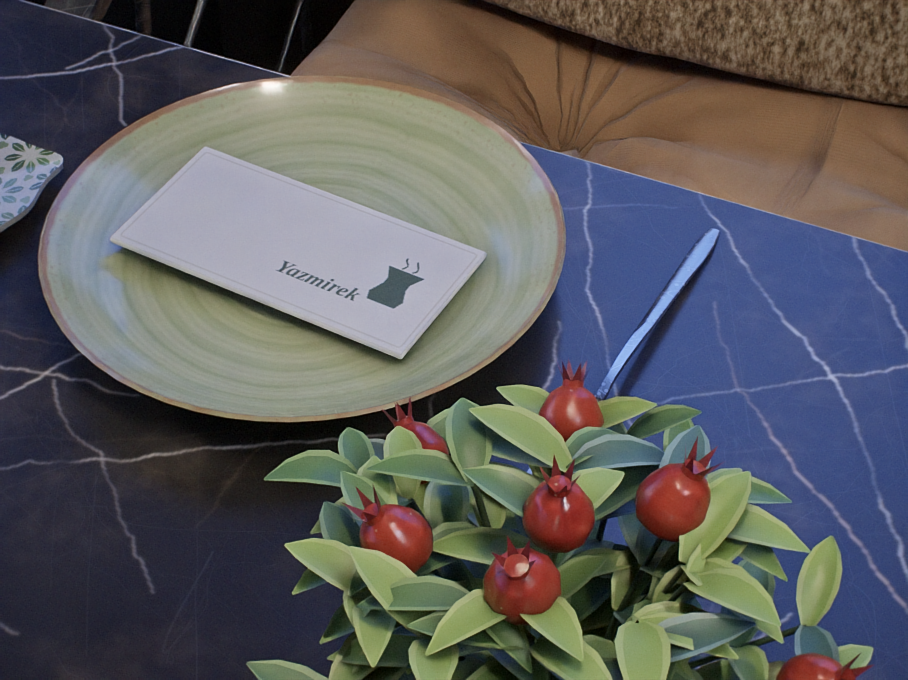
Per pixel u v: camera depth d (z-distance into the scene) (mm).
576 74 1493
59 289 889
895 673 766
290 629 784
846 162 1403
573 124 1497
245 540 816
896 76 1383
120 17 1718
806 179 1380
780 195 1365
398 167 970
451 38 1502
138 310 901
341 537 590
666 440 654
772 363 885
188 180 947
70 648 778
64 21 1073
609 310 910
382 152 976
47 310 914
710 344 894
